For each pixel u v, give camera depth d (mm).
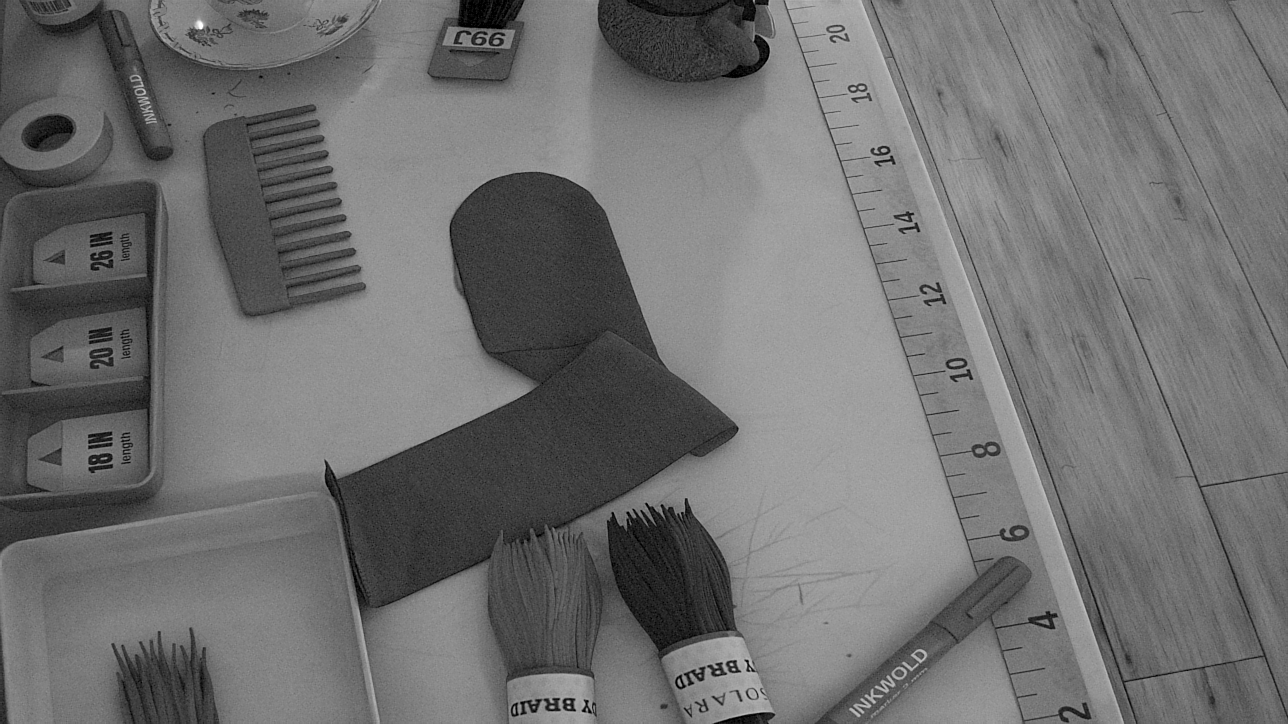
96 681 785
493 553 793
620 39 945
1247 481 1725
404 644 793
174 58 1002
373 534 822
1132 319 1839
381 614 802
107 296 898
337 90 981
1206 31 2060
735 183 929
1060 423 1774
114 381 849
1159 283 1862
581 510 824
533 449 843
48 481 843
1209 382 1791
